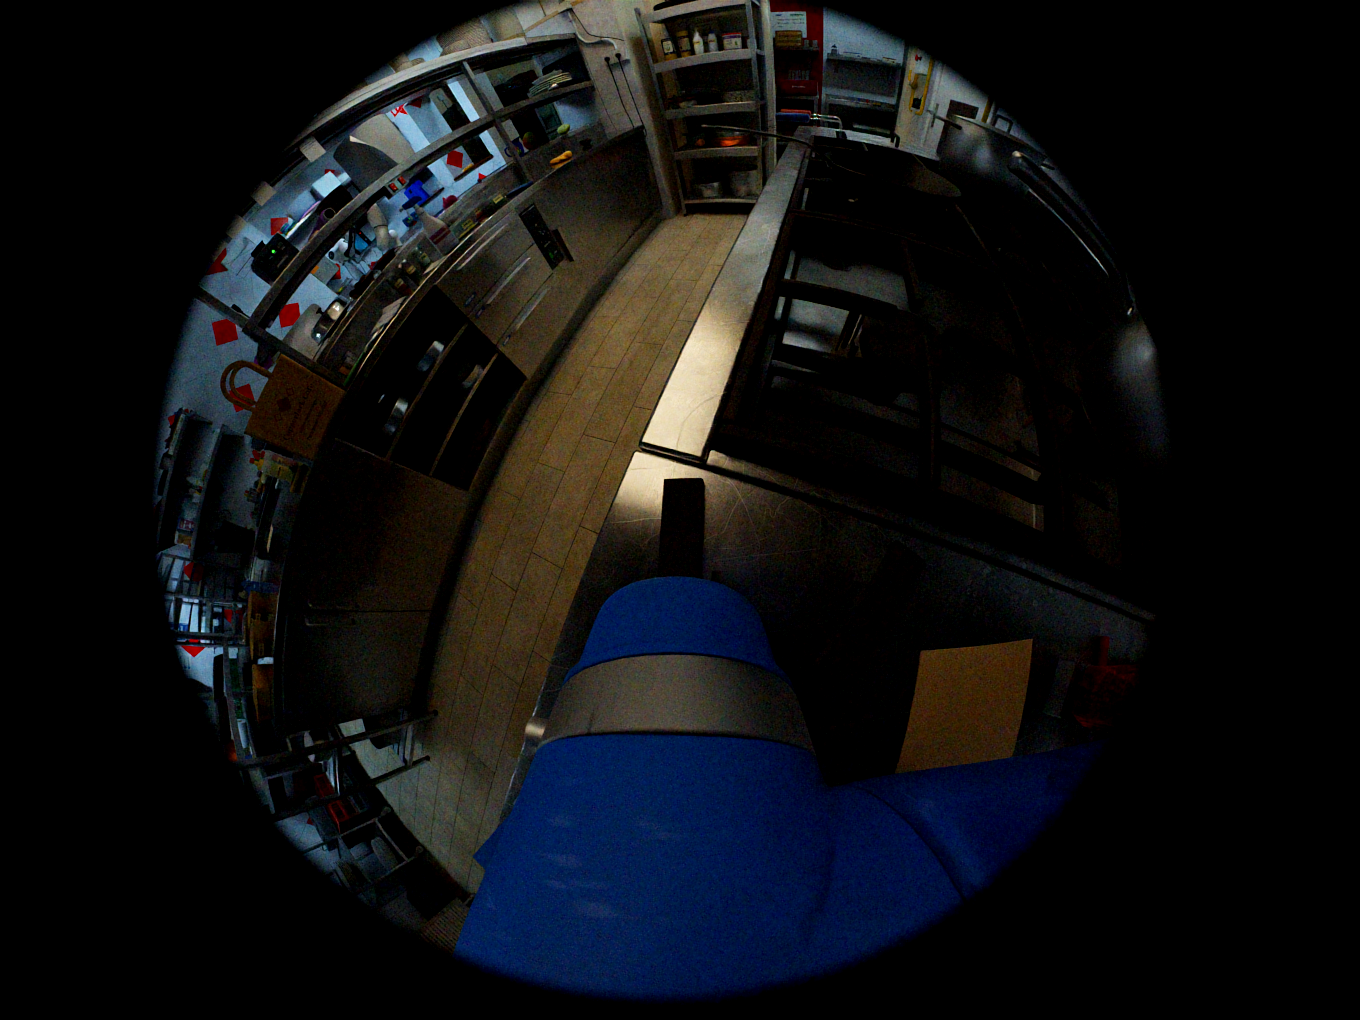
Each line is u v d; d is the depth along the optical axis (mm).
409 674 989
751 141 1202
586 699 52
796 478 185
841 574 160
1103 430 85
